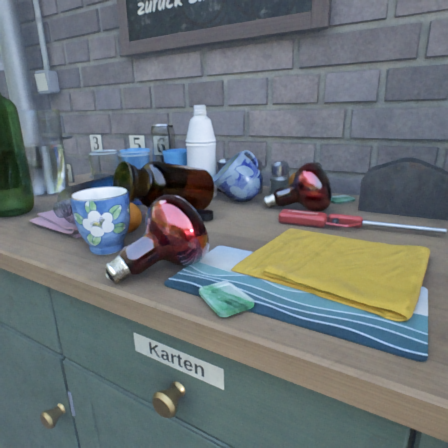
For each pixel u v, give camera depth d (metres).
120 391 0.476
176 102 0.967
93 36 1.065
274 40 0.788
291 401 0.321
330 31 0.723
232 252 0.463
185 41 0.874
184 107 0.965
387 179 0.599
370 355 0.267
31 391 0.648
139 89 1.023
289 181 0.761
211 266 0.423
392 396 0.240
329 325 0.302
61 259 0.458
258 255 0.440
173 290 0.372
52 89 1.178
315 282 0.352
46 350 0.562
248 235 0.529
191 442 0.419
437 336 0.286
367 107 0.728
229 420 0.375
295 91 0.790
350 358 0.264
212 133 0.717
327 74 0.743
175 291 0.370
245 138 0.896
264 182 0.897
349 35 0.701
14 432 0.770
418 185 0.578
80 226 0.445
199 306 0.341
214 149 0.728
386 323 0.302
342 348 0.275
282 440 0.342
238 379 0.349
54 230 0.573
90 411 0.537
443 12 0.621
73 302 0.474
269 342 0.287
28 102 1.209
